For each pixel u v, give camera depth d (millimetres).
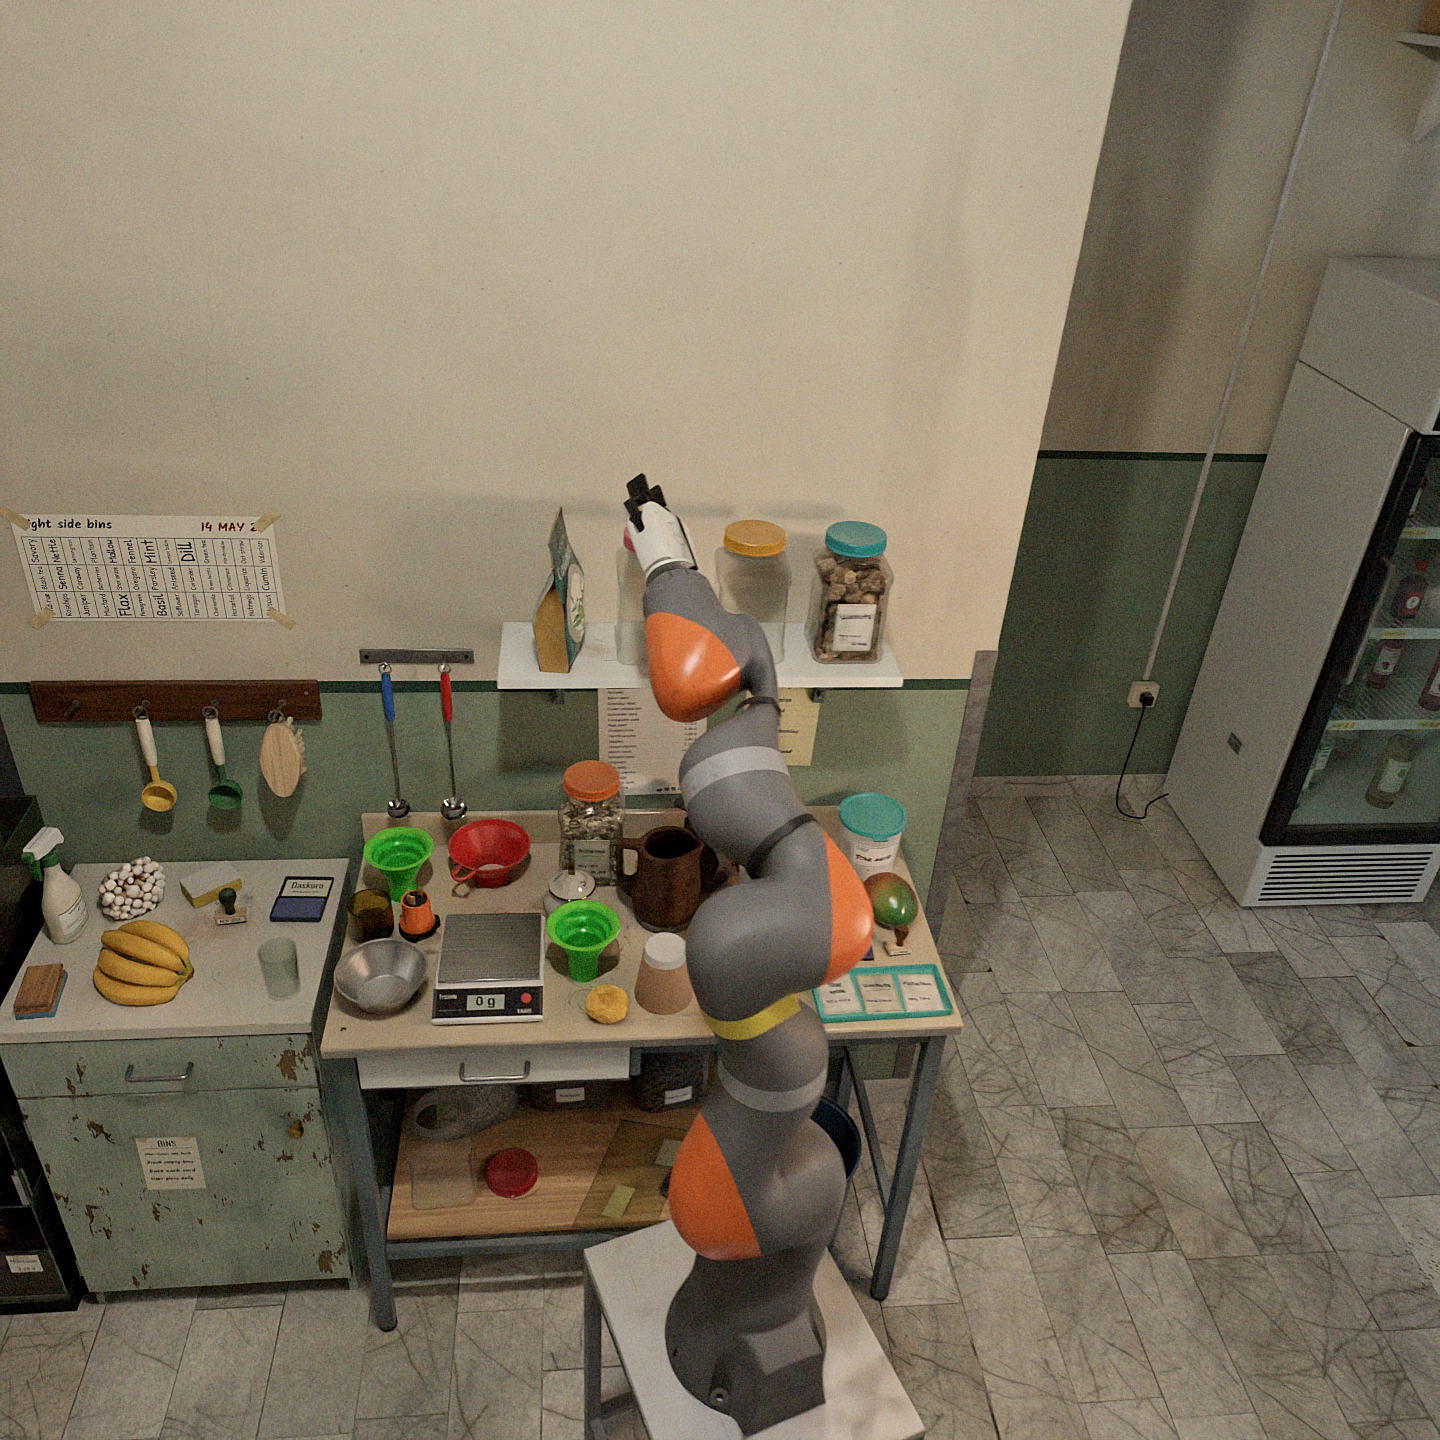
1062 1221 2783
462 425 2007
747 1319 1659
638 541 1677
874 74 1784
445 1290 2562
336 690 2252
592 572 2174
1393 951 3613
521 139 1785
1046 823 4048
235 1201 2331
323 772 2348
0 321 1850
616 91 1763
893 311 1975
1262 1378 2500
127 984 2094
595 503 2104
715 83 1770
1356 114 3075
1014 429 2106
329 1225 2398
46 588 2088
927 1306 2592
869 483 2134
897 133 1831
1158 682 3968
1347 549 3164
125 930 2161
